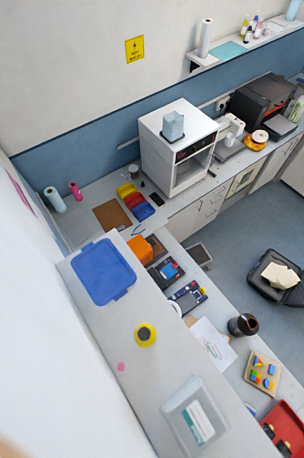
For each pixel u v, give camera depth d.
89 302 0.678
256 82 2.134
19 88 1.150
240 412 0.548
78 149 1.630
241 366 1.293
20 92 1.165
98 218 1.784
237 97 2.115
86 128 1.545
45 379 0.265
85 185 1.938
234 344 1.348
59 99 1.304
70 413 0.272
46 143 1.451
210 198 2.107
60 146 1.526
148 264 1.585
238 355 1.320
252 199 2.954
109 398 0.441
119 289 0.606
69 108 1.376
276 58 2.253
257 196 2.975
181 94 1.841
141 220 1.749
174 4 1.304
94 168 1.858
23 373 0.232
